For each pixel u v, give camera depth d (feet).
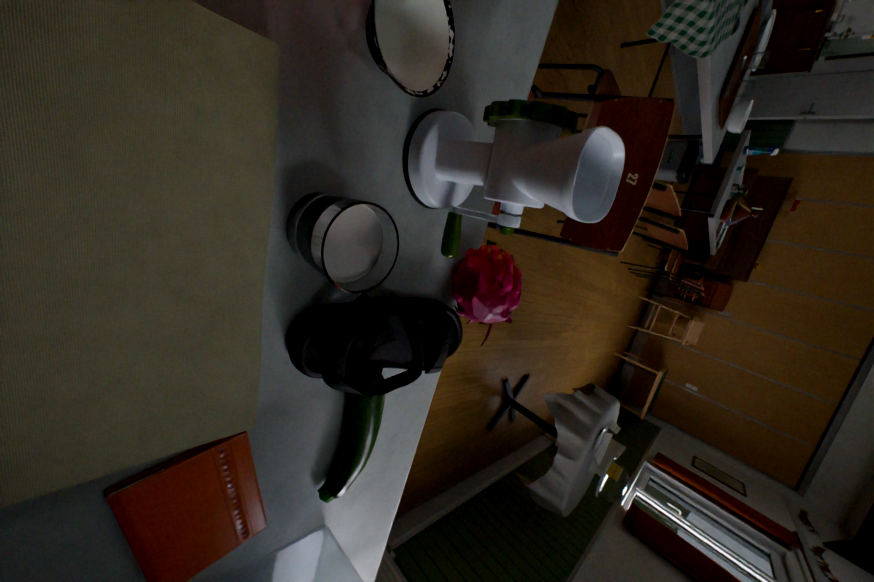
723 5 3.646
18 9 0.547
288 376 1.247
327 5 0.953
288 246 1.093
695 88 12.434
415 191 1.353
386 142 1.228
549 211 7.323
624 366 19.731
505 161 1.056
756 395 15.819
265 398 1.208
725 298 16.301
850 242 14.300
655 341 18.793
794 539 10.784
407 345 1.557
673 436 17.481
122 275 0.743
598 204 1.099
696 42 3.707
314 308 1.206
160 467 1.023
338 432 1.526
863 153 14.233
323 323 1.155
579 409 6.894
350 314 1.130
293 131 0.994
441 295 1.745
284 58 0.920
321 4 0.942
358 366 1.248
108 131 0.660
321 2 0.941
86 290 0.710
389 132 1.224
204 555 1.192
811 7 10.663
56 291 0.679
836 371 14.228
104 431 0.810
